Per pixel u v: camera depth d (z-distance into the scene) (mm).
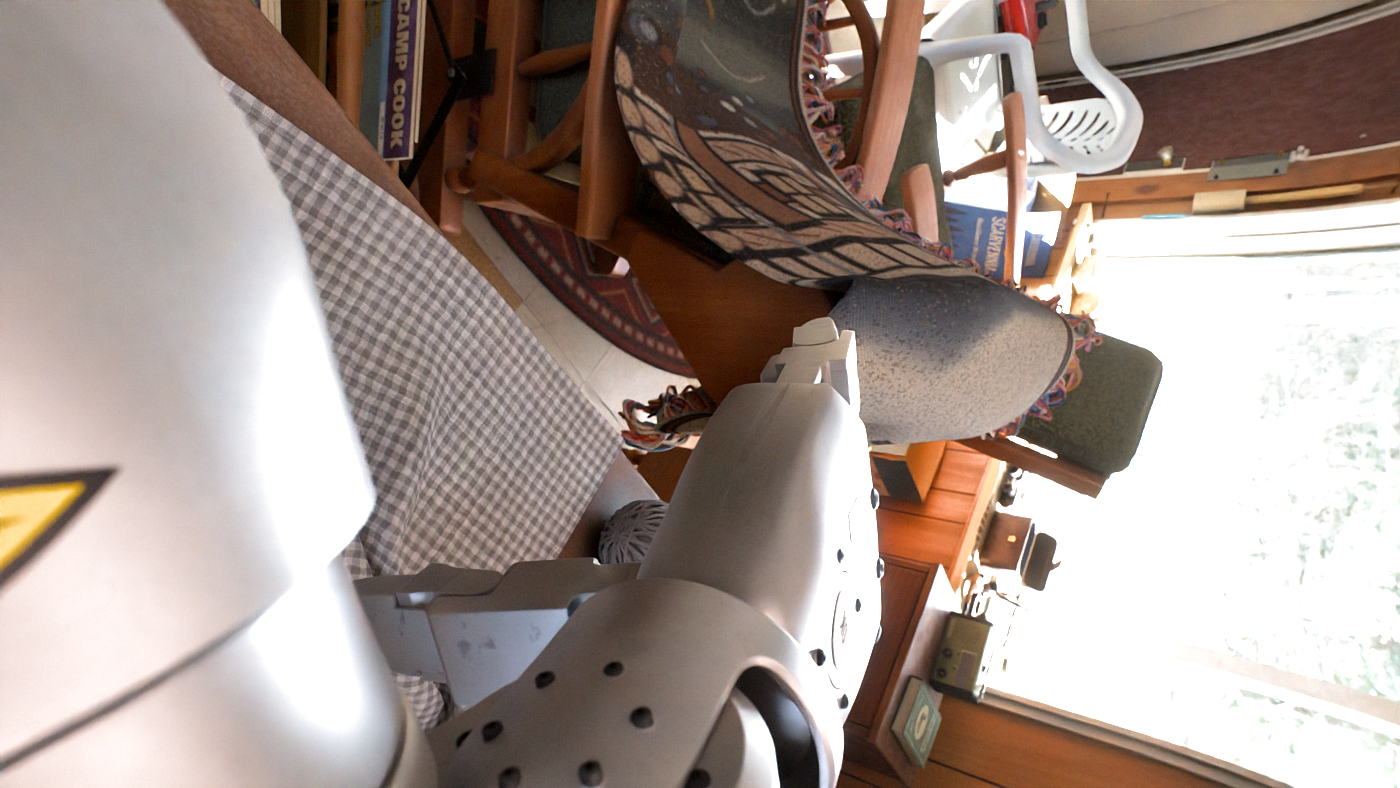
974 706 1849
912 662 1597
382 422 406
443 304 436
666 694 112
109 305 57
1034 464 1579
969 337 690
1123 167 2922
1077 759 1683
